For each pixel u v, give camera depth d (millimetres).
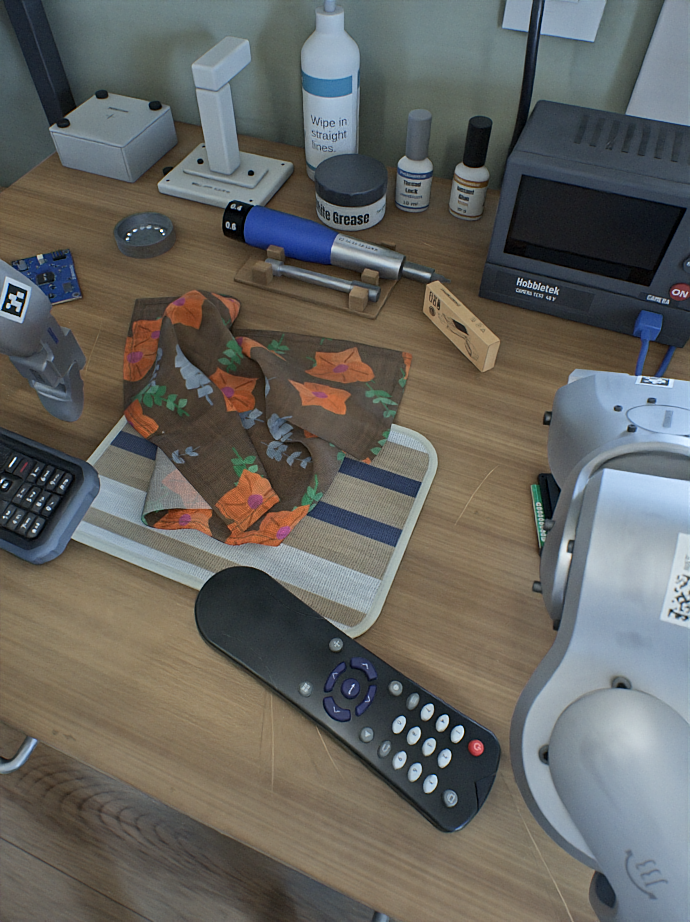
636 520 160
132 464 392
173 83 642
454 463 395
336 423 376
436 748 286
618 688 157
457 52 519
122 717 306
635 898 146
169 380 395
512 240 436
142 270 509
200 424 404
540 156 397
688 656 152
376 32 532
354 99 528
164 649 326
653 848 143
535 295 462
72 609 339
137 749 298
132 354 450
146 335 462
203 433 400
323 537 361
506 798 285
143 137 577
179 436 399
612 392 250
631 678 158
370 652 306
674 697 154
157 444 391
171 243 525
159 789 288
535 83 514
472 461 396
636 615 155
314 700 291
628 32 465
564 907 262
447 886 266
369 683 297
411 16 512
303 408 375
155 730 303
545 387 433
